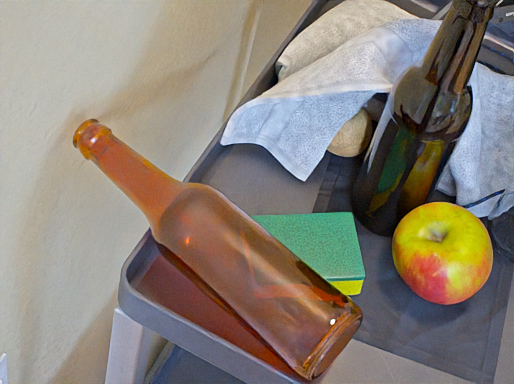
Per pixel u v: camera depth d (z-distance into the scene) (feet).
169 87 3.196
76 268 3.161
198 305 2.475
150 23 2.745
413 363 2.480
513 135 2.940
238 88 4.096
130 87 2.842
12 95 2.137
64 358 3.516
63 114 2.464
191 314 2.457
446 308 2.587
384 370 2.455
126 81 2.787
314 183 2.757
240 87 4.121
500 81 2.990
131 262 2.406
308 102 2.715
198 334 2.332
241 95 4.179
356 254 2.522
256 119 2.733
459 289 2.450
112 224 3.313
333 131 2.683
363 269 2.500
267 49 3.946
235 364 2.346
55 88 2.341
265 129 2.767
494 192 2.730
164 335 2.403
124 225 3.455
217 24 3.368
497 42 3.223
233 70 3.876
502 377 2.497
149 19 2.723
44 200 2.617
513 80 3.002
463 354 2.514
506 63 3.174
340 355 2.460
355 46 2.529
